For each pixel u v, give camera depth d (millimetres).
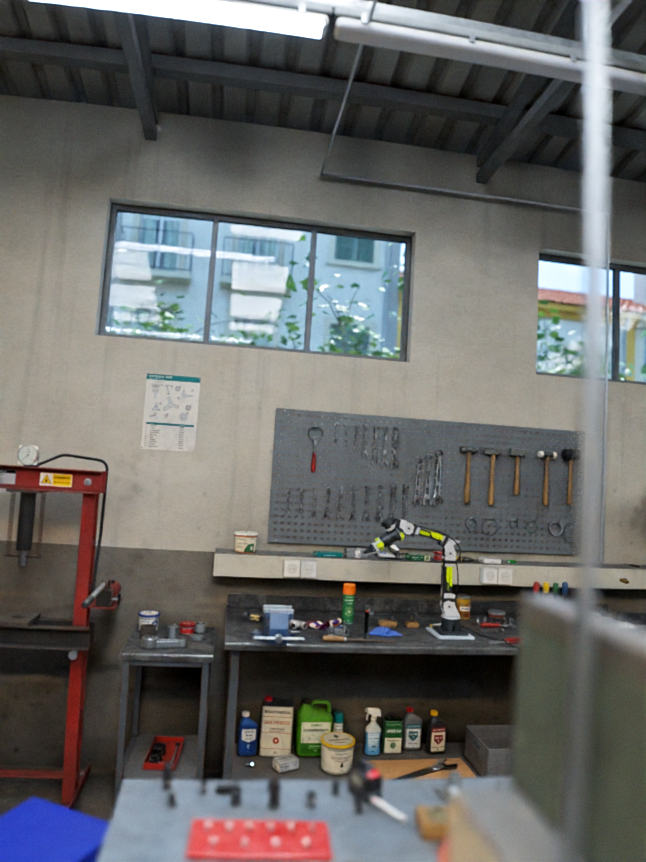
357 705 3386
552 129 3448
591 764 692
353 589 3136
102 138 3393
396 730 3234
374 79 3271
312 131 3572
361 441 3468
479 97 3360
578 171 3806
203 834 1261
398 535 2985
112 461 3287
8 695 3129
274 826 1310
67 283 3314
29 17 2927
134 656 2703
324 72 3278
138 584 3263
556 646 791
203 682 2752
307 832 1295
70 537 3229
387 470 3479
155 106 3311
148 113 3163
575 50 2396
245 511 3370
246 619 3059
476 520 3503
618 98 3305
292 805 1423
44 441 3243
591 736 697
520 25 2899
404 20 2296
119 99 3490
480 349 3629
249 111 3575
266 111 3527
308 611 3341
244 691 3304
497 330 3652
